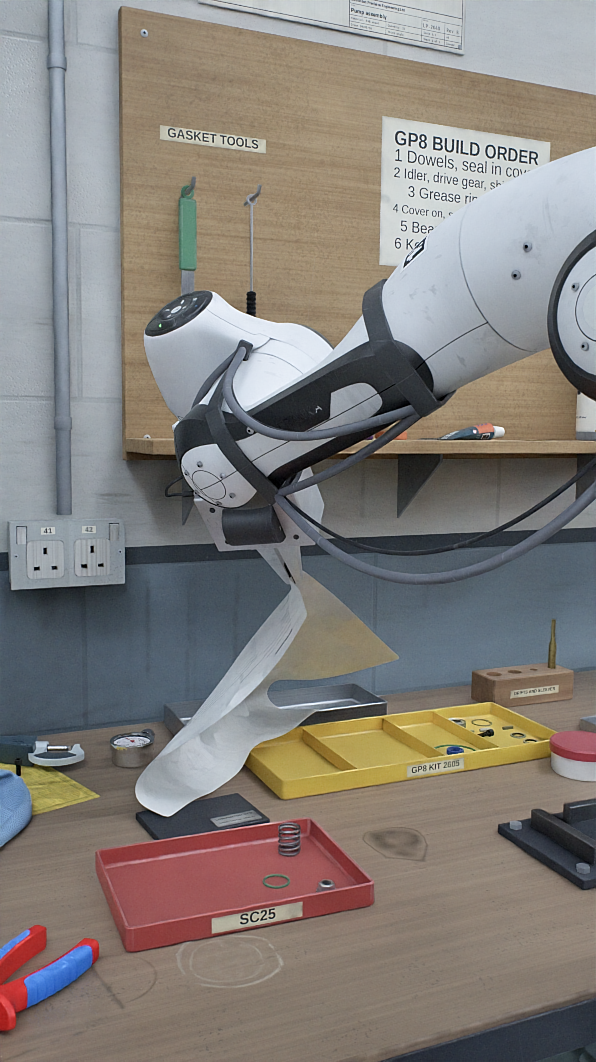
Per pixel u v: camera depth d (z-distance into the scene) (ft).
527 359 4.911
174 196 4.089
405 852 3.038
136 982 2.315
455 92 4.582
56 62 3.833
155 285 4.096
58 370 3.974
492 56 4.729
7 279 3.923
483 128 4.665
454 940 2.519
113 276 4.095
